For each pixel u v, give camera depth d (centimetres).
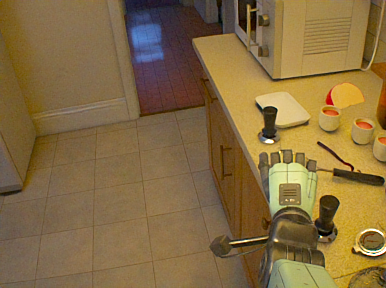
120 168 238.0
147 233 194.2
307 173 58.9
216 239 53.7
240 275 170.0
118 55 250.0
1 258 184.4
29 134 253.3
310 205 55.6
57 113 267.2
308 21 114.8
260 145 99.2
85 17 232.0
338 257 69.4
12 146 217.1
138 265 178.3
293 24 114.3
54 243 191.7
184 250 183.9
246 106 115.1
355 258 68.7
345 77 126.5
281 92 116.6
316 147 96.8
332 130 100.9
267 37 122.0
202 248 184.2
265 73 131.9
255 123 107.5
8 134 213.5
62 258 183.5
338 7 113.2
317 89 120.8
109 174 234.0
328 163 91.4
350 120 105.5
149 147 253.5
